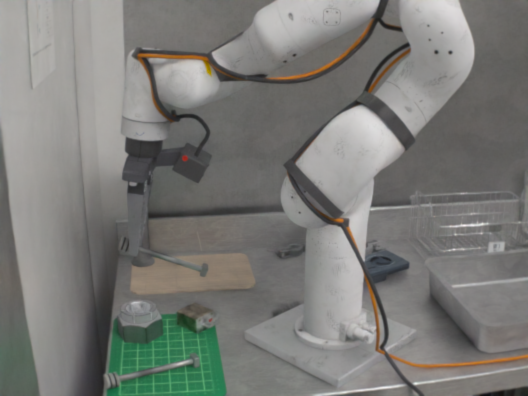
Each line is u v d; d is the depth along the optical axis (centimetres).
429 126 151.6
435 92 88.2
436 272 122.9
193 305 117.9
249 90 143.1
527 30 147.6
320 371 101.0
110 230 148.8
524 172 159.2
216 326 117.4
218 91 98.4
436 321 118.2
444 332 114.3
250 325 117.8
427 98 89.2
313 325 108.2
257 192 150.7
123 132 101.3
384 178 154.1
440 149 153.8
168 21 135.9
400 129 89.2
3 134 71.4
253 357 107.7
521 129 155.3
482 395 170.2
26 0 83.9
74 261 123.1
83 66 135.8
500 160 157.1
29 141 86.0
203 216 147.4
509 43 148.0
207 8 136.2
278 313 121.9
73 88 130.9
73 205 125.9
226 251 149.2
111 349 108.6
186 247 148.4
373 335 104.6
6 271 68.8
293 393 98.0
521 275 132.7
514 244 151.7
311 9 85.4
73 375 110.8
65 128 119.1
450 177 156.5
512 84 151.3
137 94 98.2
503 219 157.2
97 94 138.8
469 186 158.0
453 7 80.9
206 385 99.3
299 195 93.2
